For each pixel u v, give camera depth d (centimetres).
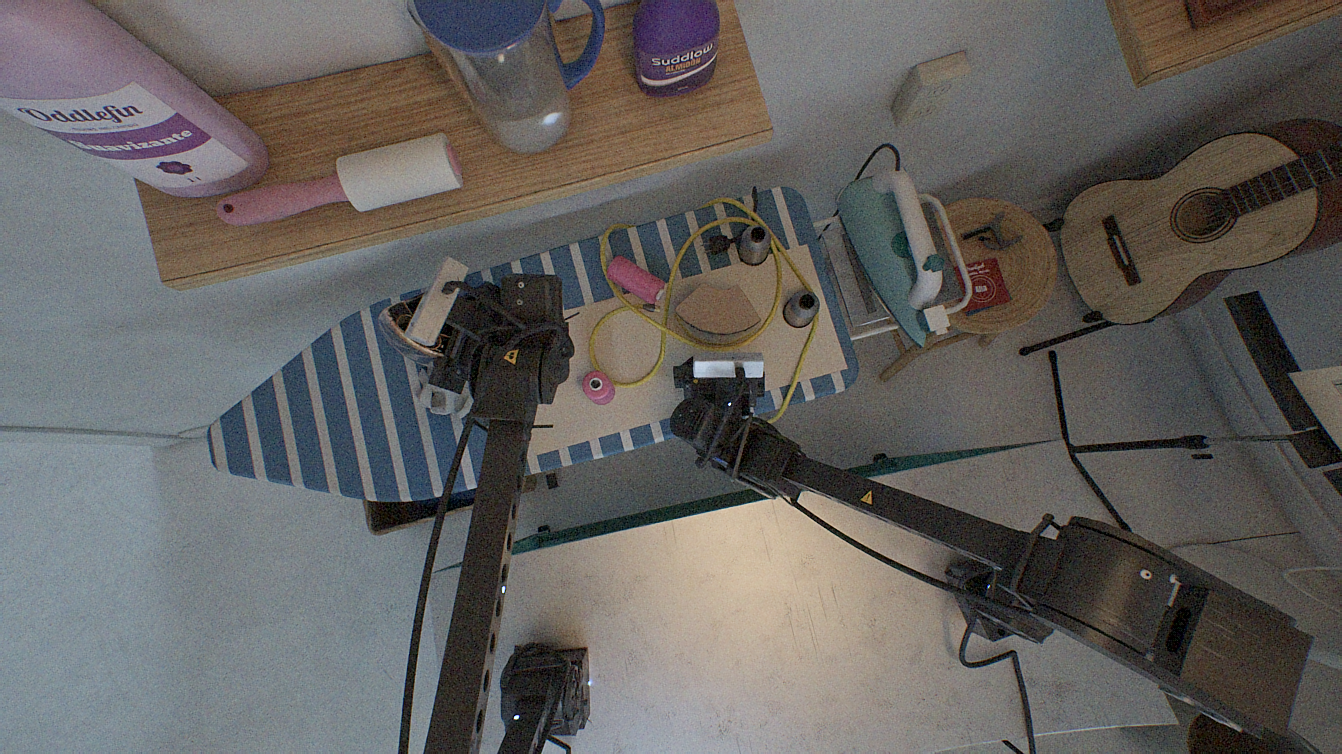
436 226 70.8
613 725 100.2
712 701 100.6
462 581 56.3
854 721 100.0
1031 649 101.5
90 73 54.1
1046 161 167.4
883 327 111.0
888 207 106.0
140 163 63.2
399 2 65.7
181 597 189.9
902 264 104.5
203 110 61.6
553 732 90.7
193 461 195.7
